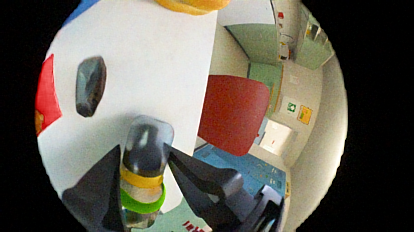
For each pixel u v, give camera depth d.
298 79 1.228
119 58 0.052
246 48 1.490
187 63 0.099
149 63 0.072
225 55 1.340
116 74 0.056
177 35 0.077
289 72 1.399
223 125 0.460
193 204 0.052
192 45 0.094
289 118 1.588
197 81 0.120
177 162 0.068
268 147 3.215
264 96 0.329
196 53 0.102
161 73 0.084
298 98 1.326
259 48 1.254
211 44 0.112
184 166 0.060
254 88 0.347
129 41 0.051
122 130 0.074
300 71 1.117
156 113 0.096
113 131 0.068
